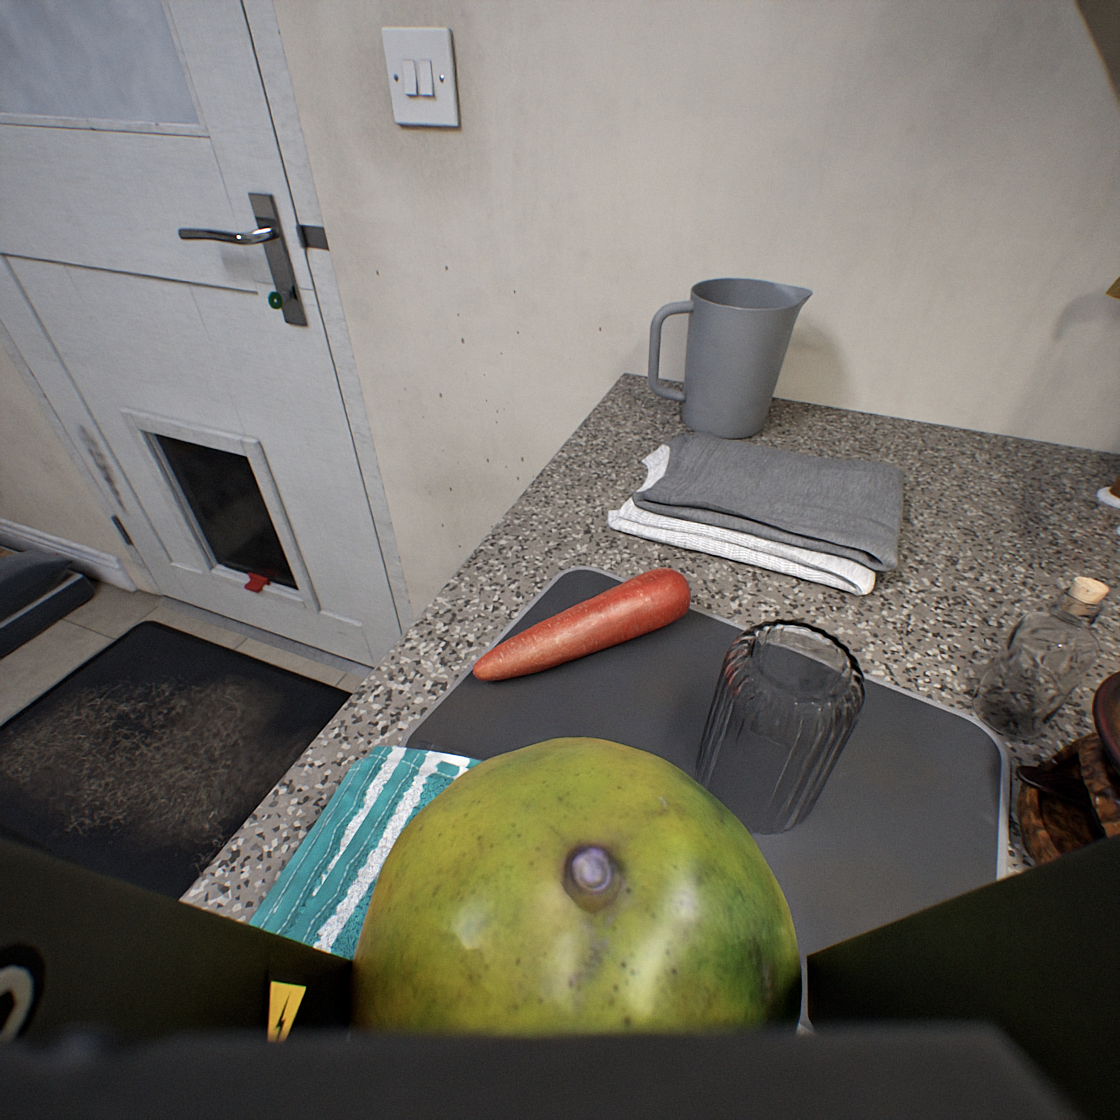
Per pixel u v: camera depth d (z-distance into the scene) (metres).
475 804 0.104
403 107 0.687
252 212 0.854
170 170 0.863
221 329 1.027
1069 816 0.304
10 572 1.539
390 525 1.160
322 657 1.560
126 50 0.795
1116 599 0.458
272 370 1.041
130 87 0.825
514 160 0.686
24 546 1.838
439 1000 0.083
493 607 0.440
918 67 0.521
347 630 1.460
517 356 0.836
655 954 0.084
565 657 0.378
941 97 0.527
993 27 0.492
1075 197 0.534
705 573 0.474
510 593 0.452
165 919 0.058
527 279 0.765
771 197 0.617
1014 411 0.652
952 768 0.339
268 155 0.793
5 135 0.935
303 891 0.248
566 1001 0.080
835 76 0.544
